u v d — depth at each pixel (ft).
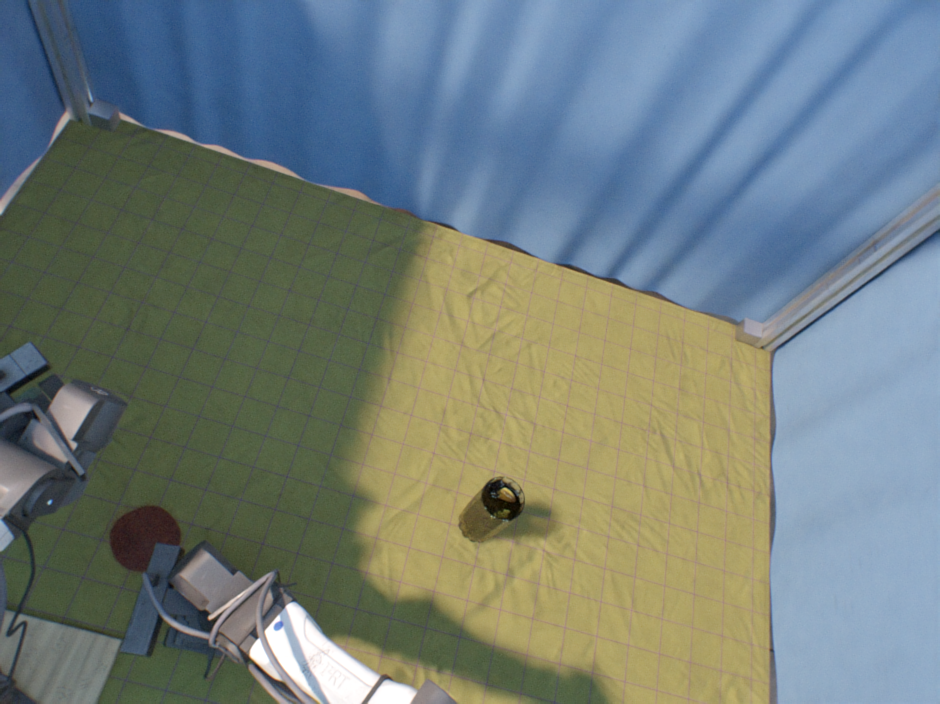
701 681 3.675
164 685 3.101
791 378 4.485
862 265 3.897
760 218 3.973
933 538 3.038
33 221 3.930
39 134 4.030
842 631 3.400
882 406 3.600
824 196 3.735
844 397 3.940
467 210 4.429
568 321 4.500
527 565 3.729
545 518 3.870
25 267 3.800
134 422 3.573
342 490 3.672
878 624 3.200
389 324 4.178
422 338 4.190
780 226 3.976
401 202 4.527
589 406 4.256
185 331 3.855
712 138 3.577
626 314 4.637
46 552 3.221
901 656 3.041
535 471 3.981
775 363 4.723
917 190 3.578
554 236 4.453
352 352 4.039
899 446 3.430
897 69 3.068
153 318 3.844
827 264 4.161
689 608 3.837
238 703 3.137
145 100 4.192
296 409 3.808
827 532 3.702
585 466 4.070
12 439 2.447
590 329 4.513
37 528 3.256
